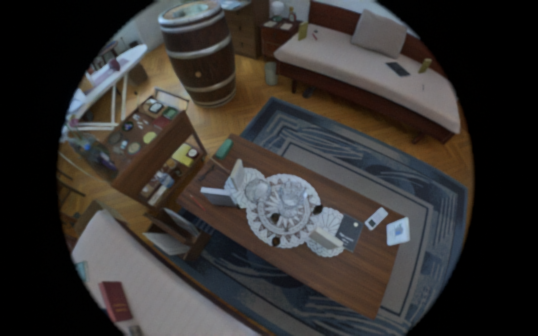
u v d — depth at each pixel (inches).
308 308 47.25
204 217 40.42
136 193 45.96
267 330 45.27
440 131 58.96
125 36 98.72
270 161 46.50
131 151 42.46
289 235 38.32
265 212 40.63
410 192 61.41
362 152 69.24
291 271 35.23
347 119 77.23
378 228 38.36
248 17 78.71
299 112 79.04
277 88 86.82
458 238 52.83
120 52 98.86
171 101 85.12
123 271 34.11
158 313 30.84
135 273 34.00
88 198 63.28
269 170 45.34
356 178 64.38
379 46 64.01
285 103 81.68
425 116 58.68
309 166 66.96
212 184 43.98
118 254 35.62
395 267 50.82
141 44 112.43
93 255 35.34
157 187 58.35
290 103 81.62
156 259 39.25
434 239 53.65
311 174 44.59
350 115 78.28
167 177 56.89
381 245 36.74
